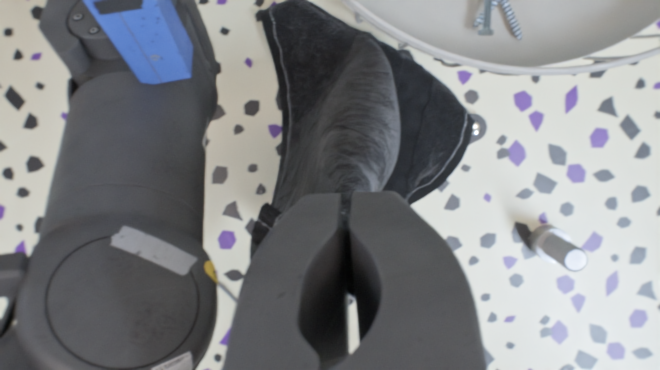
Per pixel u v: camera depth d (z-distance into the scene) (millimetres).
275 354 137
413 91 470
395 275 155
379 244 168
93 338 174
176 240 209
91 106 243
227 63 488
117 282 187
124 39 228
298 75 476
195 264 205
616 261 506
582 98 486
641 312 512
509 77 485
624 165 493
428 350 135
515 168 496
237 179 502
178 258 203
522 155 494
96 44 259
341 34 448
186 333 188
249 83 490
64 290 179
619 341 516
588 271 508
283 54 475
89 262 188
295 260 164
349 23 481
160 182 225
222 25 484
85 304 179
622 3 465
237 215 507
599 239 503
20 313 174
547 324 515
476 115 480
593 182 496
